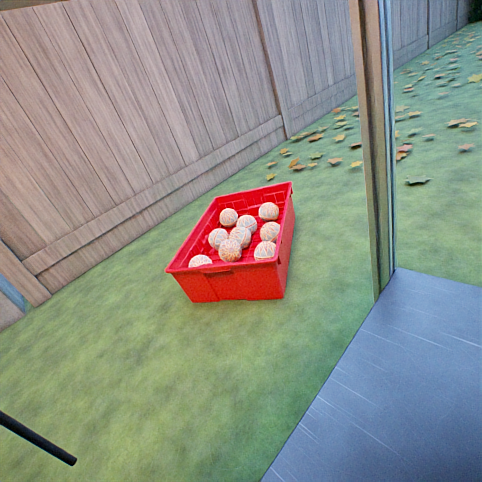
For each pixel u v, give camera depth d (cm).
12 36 111.1
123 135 150.4
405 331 38.5
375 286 51.2
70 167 135.6
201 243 108.6
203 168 188.6
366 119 35.1
